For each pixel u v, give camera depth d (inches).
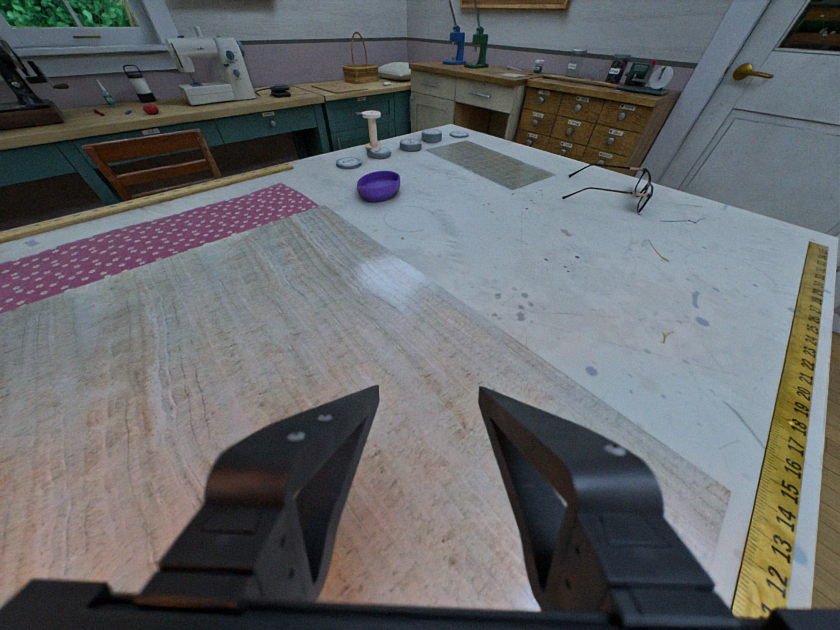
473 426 9.80
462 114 84.78
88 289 14.16
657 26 58.75
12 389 10.39
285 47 81.80
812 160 52.91
